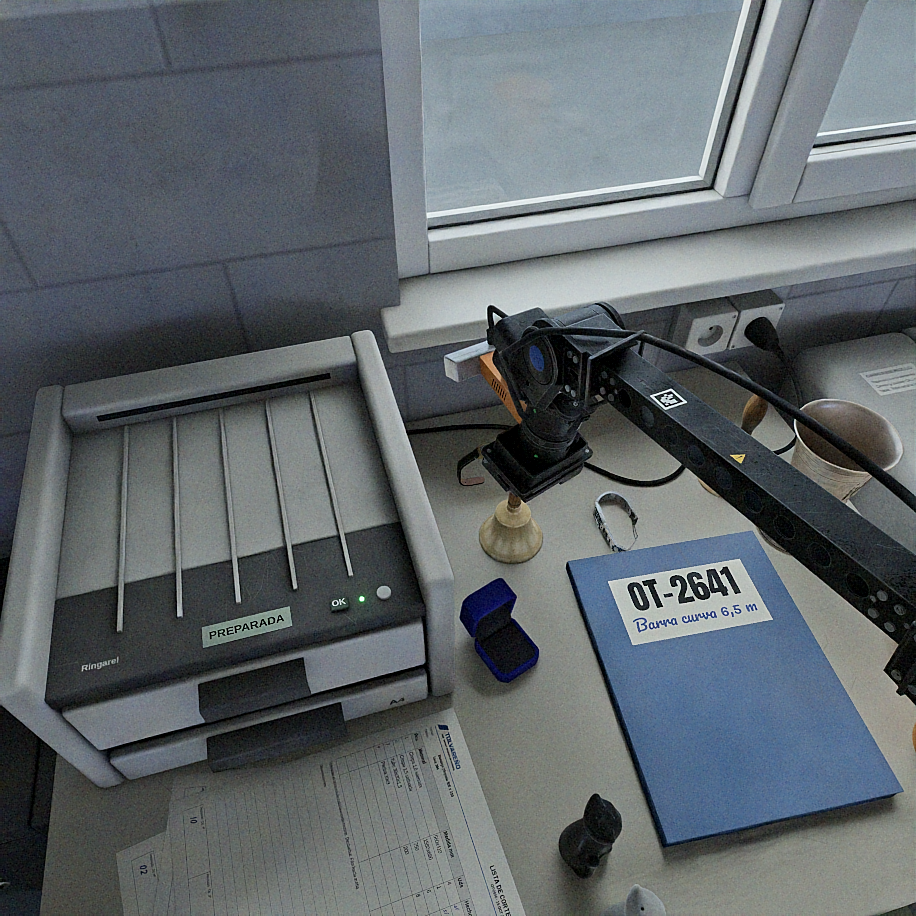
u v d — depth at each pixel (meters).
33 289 0.771
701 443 0.495
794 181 0.971
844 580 0.421
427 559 0.612
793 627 0.810
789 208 1.031
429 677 0.736
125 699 0.591
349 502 0.698
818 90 0.879
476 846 0.671
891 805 0.697
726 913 0.637
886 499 0.969
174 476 0.717
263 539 0.669
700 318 0.998
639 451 1.012
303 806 0.696
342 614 0.616
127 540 0.669
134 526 0.680
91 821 0.690
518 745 0.737
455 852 0.668
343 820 0.687
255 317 0.868
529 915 0.637
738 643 0.797
